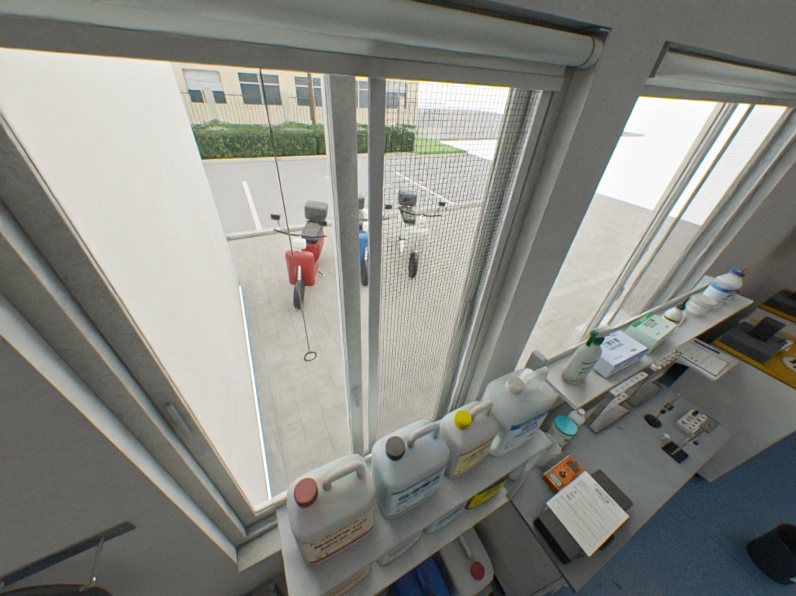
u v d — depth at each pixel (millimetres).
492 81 492
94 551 629
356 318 718
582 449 1622
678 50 676
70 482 507
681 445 1566
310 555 662
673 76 658
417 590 1415
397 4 351
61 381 424
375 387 868
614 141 680
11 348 363
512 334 990
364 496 648
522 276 817
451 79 459
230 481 844
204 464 754
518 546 1458
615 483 1490
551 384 1041
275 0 300
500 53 448
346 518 627
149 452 608
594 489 1392
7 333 359
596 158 683
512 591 1609
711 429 1455
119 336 488
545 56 481
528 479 1481
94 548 624
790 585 1858
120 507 594
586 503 1343
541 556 1315
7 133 321
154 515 655
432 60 436
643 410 1849
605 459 1585
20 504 486
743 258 1974
